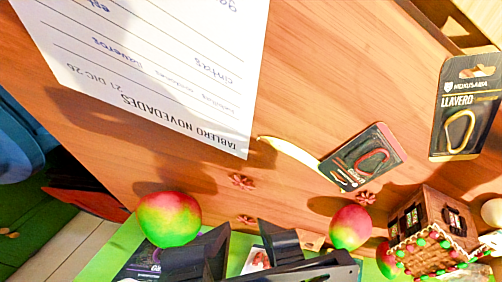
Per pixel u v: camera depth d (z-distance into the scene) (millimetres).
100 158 243
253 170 262
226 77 168
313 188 295
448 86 174
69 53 153
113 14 135
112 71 164
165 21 138
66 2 130
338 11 135
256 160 247
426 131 214
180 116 197
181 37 145
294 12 135
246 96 181
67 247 1260
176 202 274
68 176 773
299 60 158
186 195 295
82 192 777
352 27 142
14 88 175
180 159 245
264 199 317
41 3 130
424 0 662
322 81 171
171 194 275
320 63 160
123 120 201
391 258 306
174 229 272
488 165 257
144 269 291
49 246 1226
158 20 138
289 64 161
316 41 148
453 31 729
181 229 278
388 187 294
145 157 242
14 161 377
